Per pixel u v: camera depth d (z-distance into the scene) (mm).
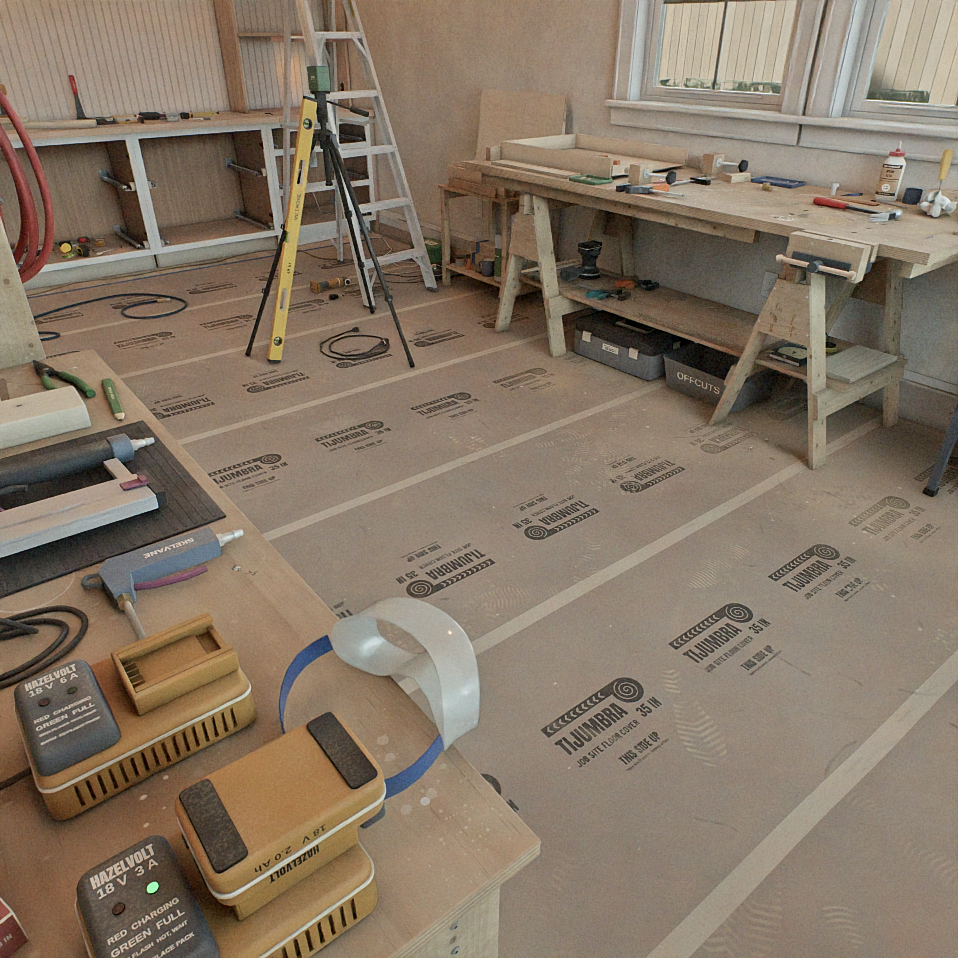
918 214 2665
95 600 777
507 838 548
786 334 2689
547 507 2580
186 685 599
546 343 3934
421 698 1842
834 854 1493
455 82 4769
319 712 649
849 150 3008
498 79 4457
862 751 1706
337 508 2574
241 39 5393
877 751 1706
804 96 3072
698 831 1536
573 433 3054
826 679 1896
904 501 2613
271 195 5391
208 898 461
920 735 1745
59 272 4818
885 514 2543
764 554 2348
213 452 2917
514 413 3214
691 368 3270
